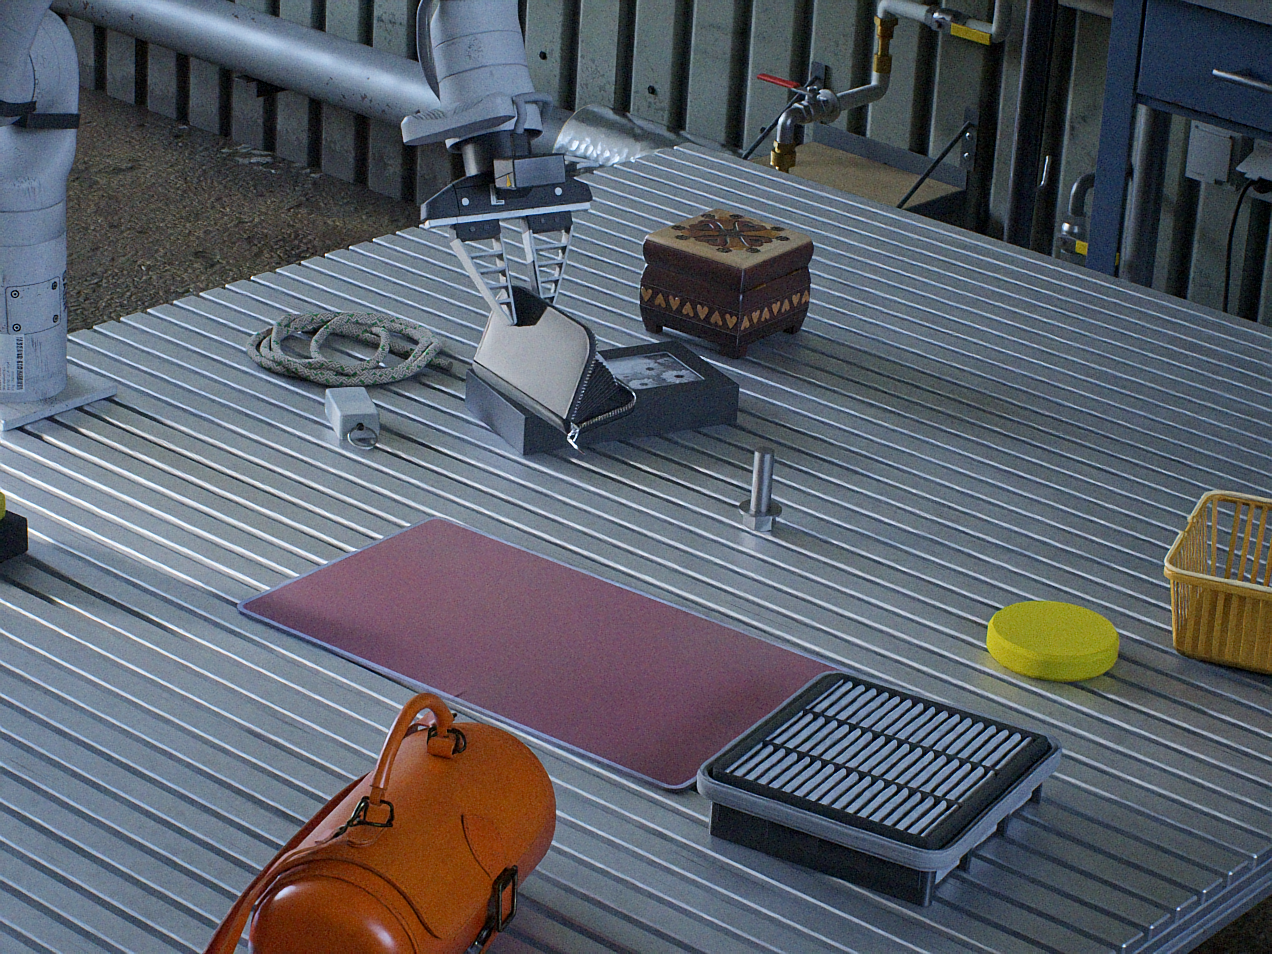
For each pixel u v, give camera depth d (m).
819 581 2.637
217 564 2.599
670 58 5.132
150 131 5.900
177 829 2.225
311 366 2.958
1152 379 3.073
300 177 5.708
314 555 2.623
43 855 2.174
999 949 2.134
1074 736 2.412
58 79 2.765
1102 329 3.187
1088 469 2.869
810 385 3.011
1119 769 2.368
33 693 2.382
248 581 2.577
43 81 2.749
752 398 2.975
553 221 2.581
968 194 4.812
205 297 3.137
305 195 5.622
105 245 5.346
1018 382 3.047
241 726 2.364
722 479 2.811
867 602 2.610
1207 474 2.874
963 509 2.778
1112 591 2.643
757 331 3.067
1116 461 2.889
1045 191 4.727
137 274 5.232
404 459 2.817
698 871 2.206
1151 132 4.413
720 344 3.061
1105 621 2.540
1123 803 2.326
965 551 2.702
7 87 2.718
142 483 2.739
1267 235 4.497
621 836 2.243
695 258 3.047
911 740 2.292
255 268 5.285
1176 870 2.239
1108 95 3.908
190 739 2.333
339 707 2.392
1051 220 4.739
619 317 3.142
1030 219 4.183
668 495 2.768
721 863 2.226
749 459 2.847
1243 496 2.626
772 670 2.476
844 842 2.180
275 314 3.100
